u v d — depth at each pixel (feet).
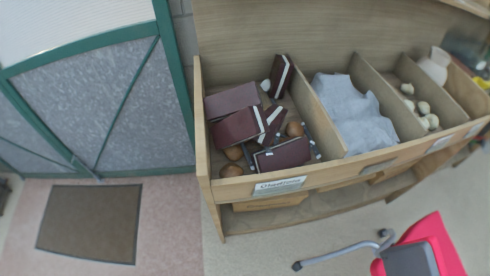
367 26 1.559
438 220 1.398
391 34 1.596
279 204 2.348
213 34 1.654
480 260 1.328
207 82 2.044
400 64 1.820
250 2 1.448
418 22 1.435
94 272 2.792
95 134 3.088
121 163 3.809
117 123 2.923
